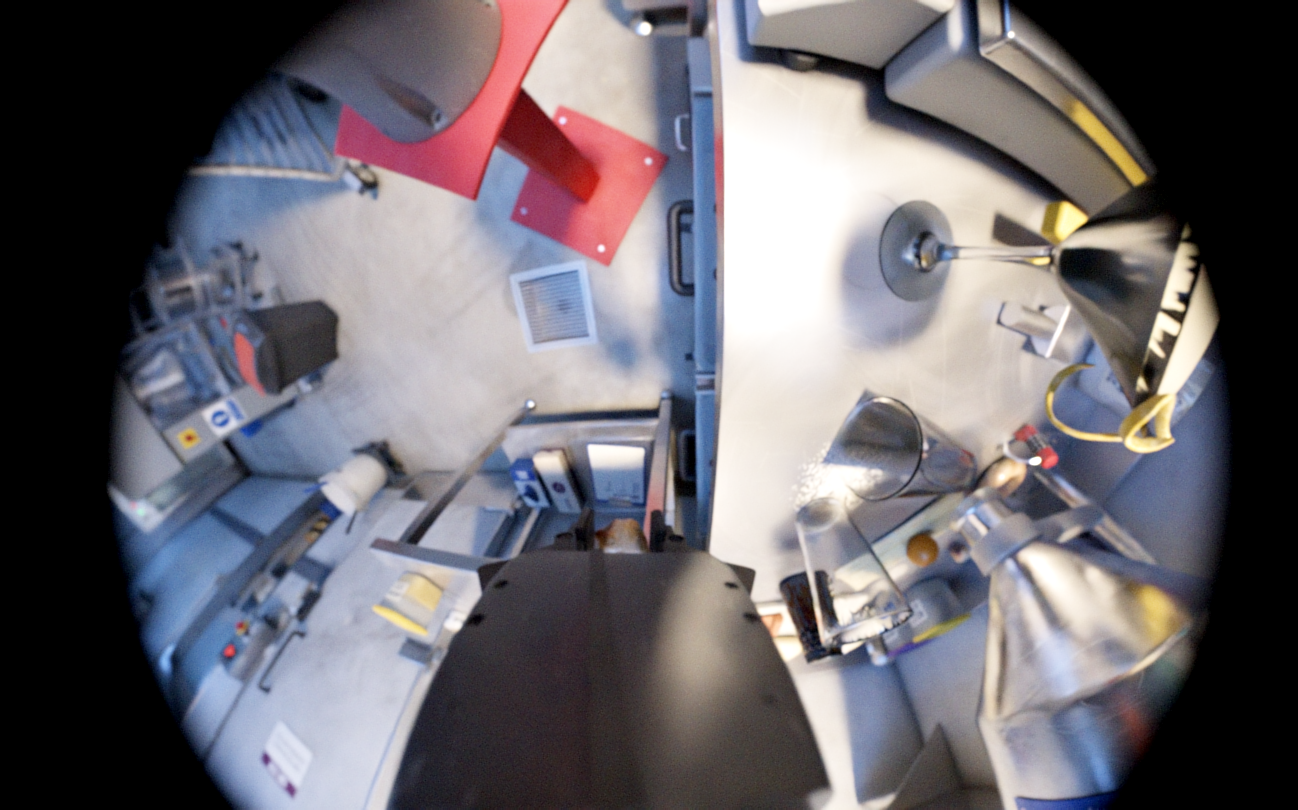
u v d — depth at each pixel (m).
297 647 0.468
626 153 0.591
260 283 0.588
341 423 1.262
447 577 0.450
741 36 0.062
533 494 1.040
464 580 0.444
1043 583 0.098
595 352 1.037
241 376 0.633
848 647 0.530
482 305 0.898
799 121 0.093
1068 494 0.180
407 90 0.096
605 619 0.058
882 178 0.105
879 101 0.074
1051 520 0.152
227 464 1.397
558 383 1.122
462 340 0.983
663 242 0.784
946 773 0.274
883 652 0.557
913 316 0.158
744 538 0.330
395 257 0.723
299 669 0.410
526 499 1.080
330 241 0.603
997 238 0.106
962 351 0.168
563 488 1.036
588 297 0.902
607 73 0.424
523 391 1.145
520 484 1.024
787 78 0.076
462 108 0.148
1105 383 0.114
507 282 0.850
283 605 0.640
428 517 0.584
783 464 0.254
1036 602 0.096
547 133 0.334
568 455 1.016
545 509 1.228
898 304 0.155
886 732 0.454
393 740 0.371
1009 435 0.215
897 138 0.086
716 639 0.060
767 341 0.184
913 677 0.520
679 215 0.335
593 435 0.955
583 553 0.106
